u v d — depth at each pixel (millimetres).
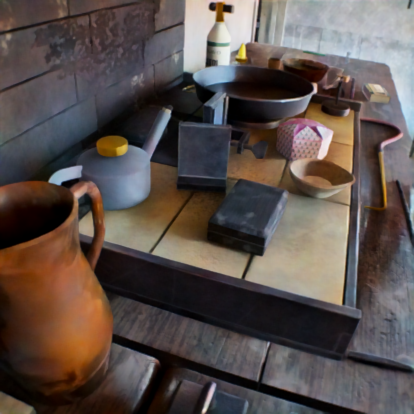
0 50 428
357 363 389
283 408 346
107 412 333
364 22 2544
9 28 432
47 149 558
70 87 573
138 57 749
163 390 358
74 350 289
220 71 854
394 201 661
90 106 637
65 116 580
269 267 432
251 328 405
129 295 443
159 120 529
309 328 378
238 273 422
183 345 400
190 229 481
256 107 680
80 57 577
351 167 648
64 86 559
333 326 366
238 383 381
